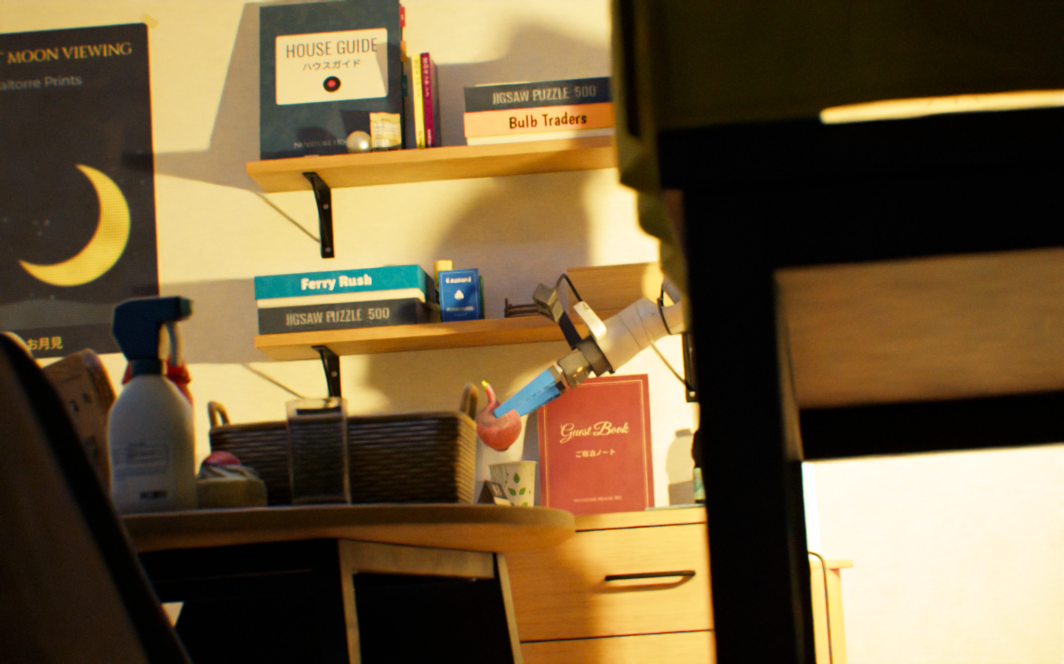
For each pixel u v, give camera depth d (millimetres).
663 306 4342
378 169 4605
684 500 4646
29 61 4825
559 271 4710
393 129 4639
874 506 4621
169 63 4807
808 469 3862
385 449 2803
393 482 2801
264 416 4717
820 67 1284
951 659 4580
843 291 1679
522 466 4539
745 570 1283
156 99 4801
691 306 1301
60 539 1006
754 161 1297
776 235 1301
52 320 4764
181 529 2618
